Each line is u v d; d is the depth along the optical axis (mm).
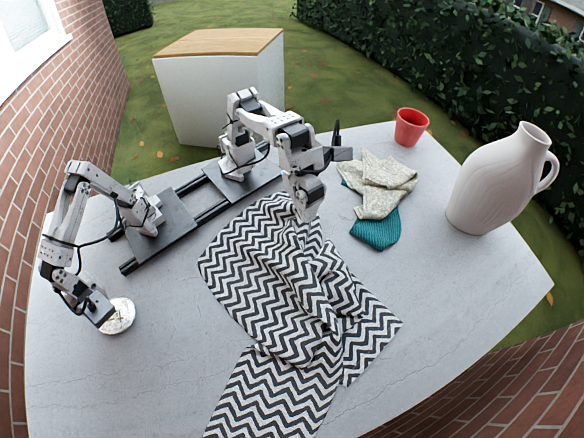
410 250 539
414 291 481
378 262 523
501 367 554
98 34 1779
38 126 905
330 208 607
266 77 1552
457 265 514
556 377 300
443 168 709
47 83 987
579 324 395
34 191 833
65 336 390
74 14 1267
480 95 1876
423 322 441
